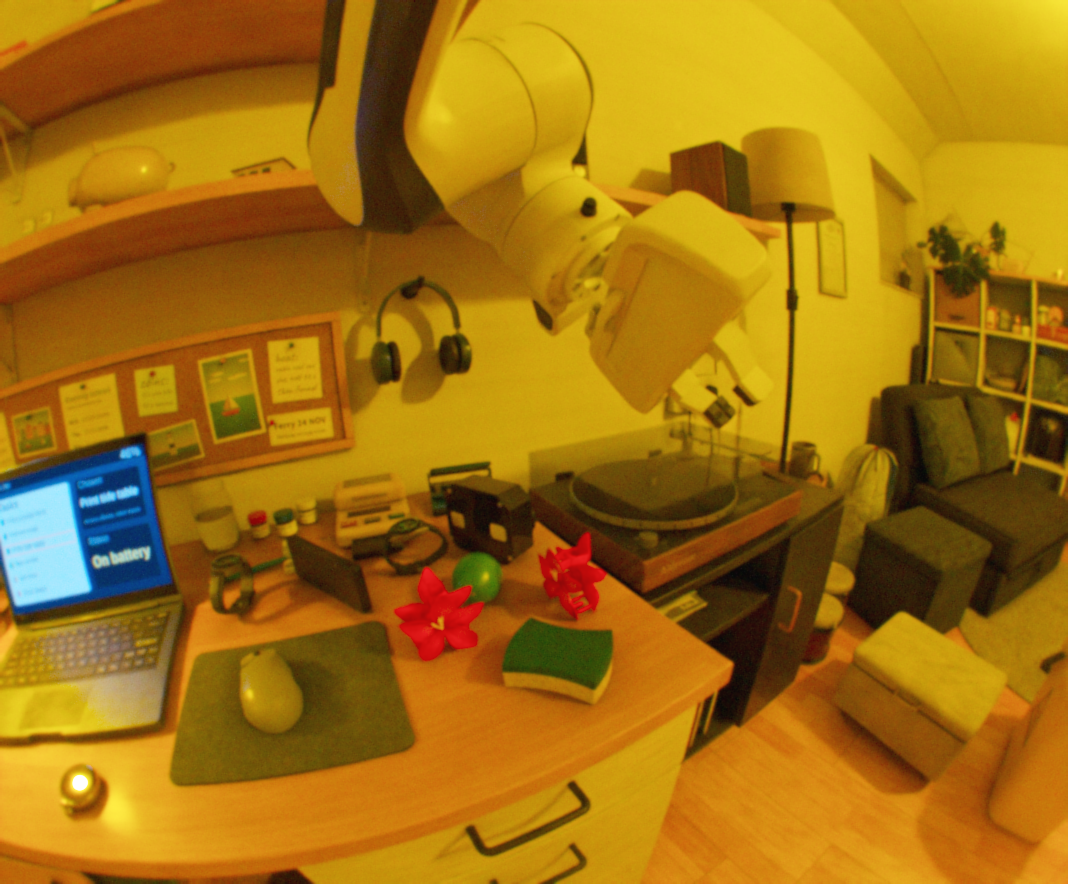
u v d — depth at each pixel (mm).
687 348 251
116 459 384
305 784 232
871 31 943
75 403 450
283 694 285
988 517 1129
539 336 865
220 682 313
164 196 318
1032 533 957
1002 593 1023
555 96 199
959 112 1232
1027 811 301
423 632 367
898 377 1991
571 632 374
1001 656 862
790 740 897
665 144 898
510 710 319
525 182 258
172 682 299
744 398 253
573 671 327
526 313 840
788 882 517
